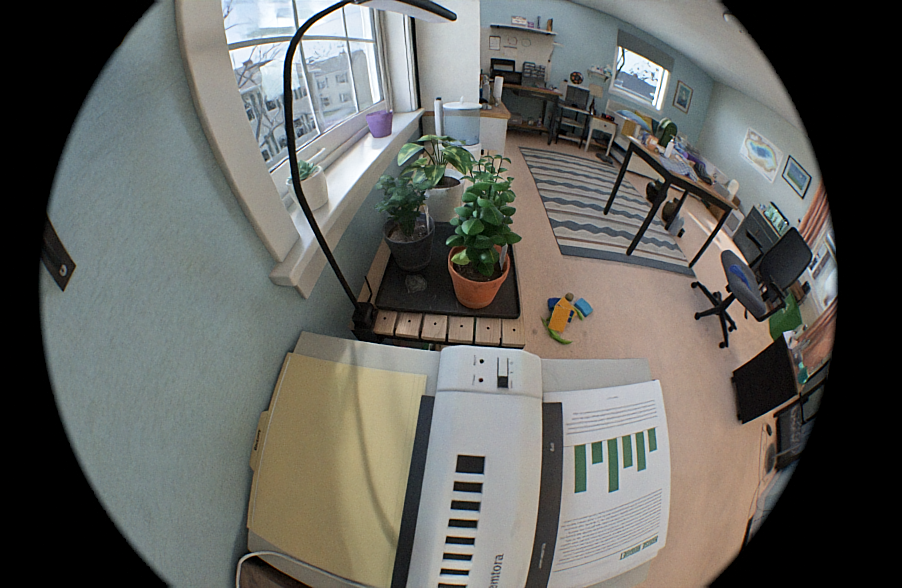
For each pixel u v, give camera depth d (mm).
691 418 650
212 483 128
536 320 1134
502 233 318
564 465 201
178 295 138
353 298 386
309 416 254
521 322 445
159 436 84
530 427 188
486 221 322
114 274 61
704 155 2000
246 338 239
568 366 285
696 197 2207
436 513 141
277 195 259
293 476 200
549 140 2745
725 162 1518
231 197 195
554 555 128
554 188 1962
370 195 606
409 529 153
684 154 1952
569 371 281
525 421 189
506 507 139
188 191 134
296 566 116
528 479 158
